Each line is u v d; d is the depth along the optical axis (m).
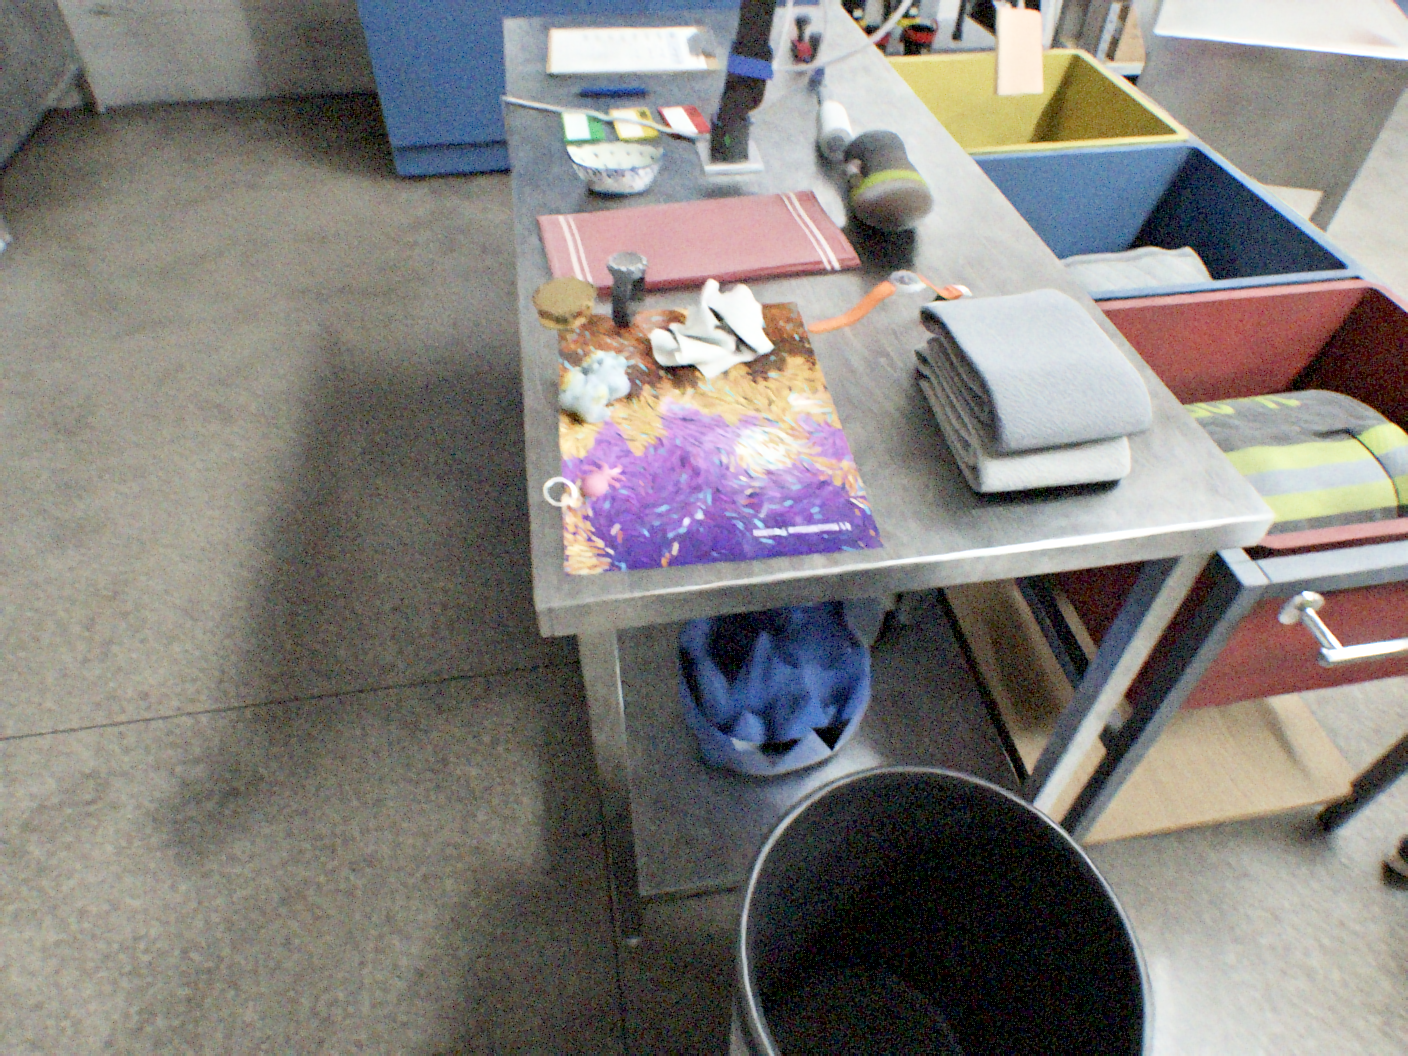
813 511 0.871
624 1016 1.377
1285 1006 1.401
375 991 1.397
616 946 1.451
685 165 1.391
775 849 0.937
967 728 1.508
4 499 2.126
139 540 2.042
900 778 0.994
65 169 3.310
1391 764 1.450
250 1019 1.367
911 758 1.467
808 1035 1.315
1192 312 1.343
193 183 3.249
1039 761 1.285
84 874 1.516
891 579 0.845
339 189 3.233
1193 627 1.053
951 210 1.303
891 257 1.208
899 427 0.962
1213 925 1.485
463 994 1.395
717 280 1.154
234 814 1.593
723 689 1.379
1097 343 0.887
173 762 1.661
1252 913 1.500
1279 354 1.434
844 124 1.388
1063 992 0.994
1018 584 1.476
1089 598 1.350
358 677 1.796
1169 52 2.016
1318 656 0.930
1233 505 0.887
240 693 1.766
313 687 1.778
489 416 2.365
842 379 1.019
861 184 1.251
